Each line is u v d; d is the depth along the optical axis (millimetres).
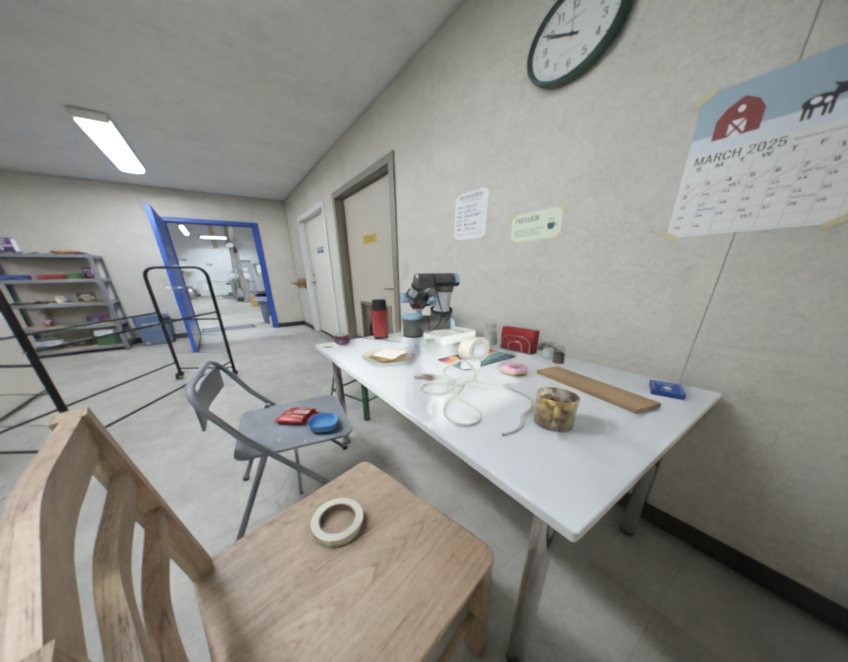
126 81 1590
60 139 2246
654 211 809
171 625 295
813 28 554
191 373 2604
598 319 996
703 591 789
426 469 1292
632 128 808
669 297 824
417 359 1080
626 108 809
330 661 405
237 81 1605
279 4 1150
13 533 196
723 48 647
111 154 2418
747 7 609
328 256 3136
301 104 1834
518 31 1001
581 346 1066
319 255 3660
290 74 1556
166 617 301
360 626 444
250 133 2202
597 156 891
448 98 1317
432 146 1470
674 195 767
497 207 1231
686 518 912
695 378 817
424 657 410
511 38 1025
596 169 901
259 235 4212
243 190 3698
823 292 611
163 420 1768
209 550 930
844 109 546
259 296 4890
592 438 560
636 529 979
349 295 3006
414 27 1269
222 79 1587
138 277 3637
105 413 1871
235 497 1149
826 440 651
